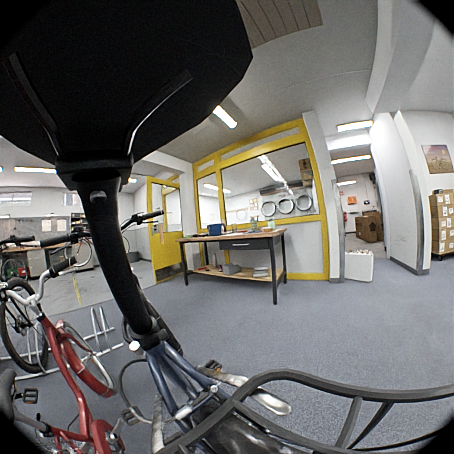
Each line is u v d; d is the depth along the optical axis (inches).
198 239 71.59
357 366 15.25
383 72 16.47
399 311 22.76
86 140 2.48
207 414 3.53
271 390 17.04
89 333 29.33
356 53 17.50
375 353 15.68
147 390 16.08
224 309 53.20
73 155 2.03
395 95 21.99
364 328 24.88
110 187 3.12
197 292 72.29
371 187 182.42
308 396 13.44
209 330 40.12
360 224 143.47
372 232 115.08
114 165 2.86
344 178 210.31
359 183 195.00
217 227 71.11
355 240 144.53
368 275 47.66
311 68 31.90
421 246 31.60
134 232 197.98
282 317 42.47
